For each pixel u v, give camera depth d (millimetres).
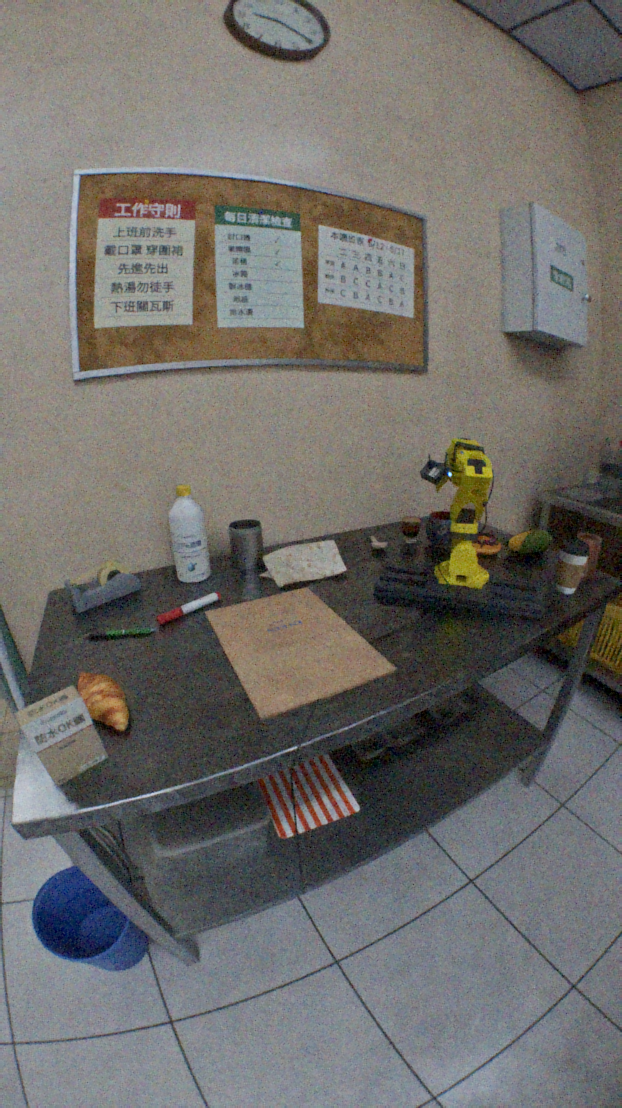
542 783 1096
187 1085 337
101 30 339
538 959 581
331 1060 421
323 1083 368
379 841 784
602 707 1373
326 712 497
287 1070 397
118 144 530
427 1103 302
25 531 757
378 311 952
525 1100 255
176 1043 430
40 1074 258
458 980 577
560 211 1119
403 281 949
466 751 1019
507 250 1040
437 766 980
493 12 563
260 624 687
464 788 904
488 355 1187
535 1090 272
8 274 553
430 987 571
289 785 941
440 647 621
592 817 934
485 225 1004
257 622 693
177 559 825
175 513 787
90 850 383
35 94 375
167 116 540
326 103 659
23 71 323
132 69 439
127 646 624
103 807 346
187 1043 435
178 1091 319
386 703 510
